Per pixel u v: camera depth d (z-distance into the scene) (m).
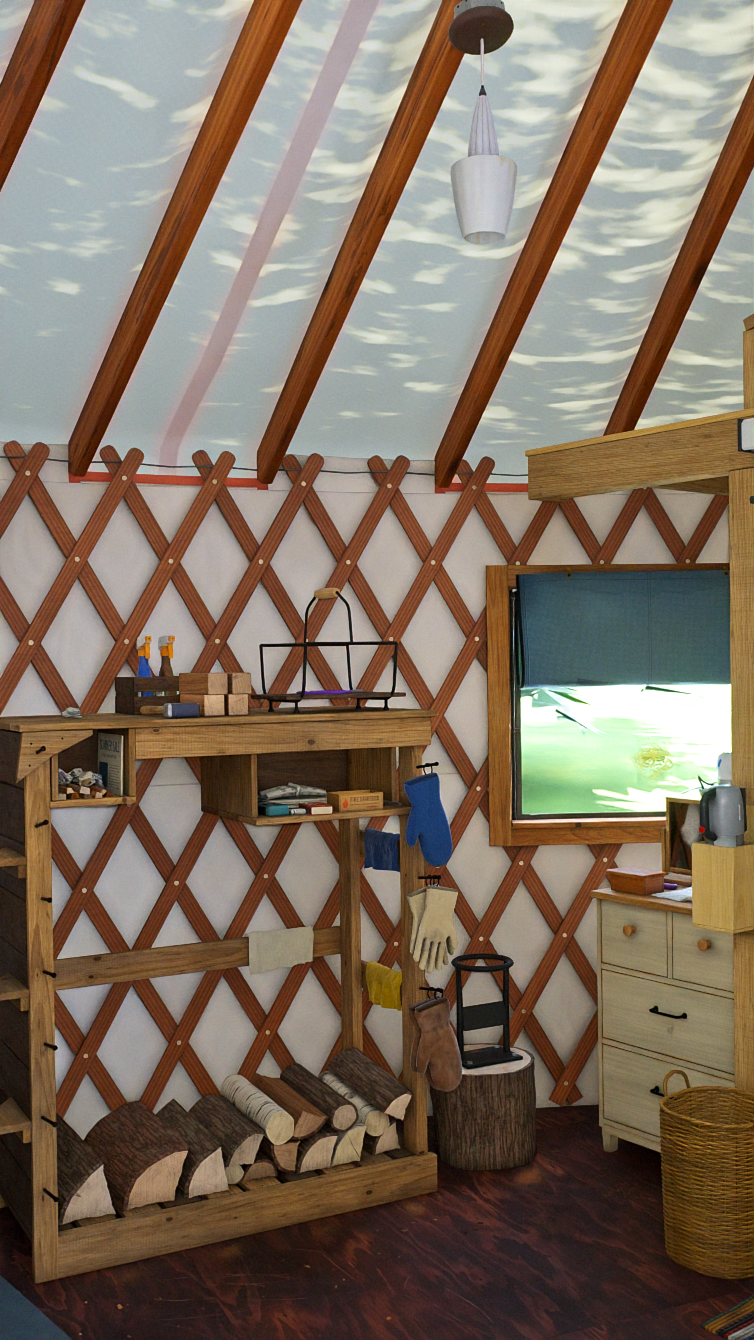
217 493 4.399
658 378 4.252
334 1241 3.669
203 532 4.424
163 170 3.161
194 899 4.393
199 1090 4.406
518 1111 4.186
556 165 3.368
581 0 2.854
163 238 3.339
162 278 3.363
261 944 4.274
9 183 3.090
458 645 4.678
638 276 3.750
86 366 3.853
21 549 4.177
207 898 4.436
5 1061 3.692
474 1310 3.269
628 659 4.642
